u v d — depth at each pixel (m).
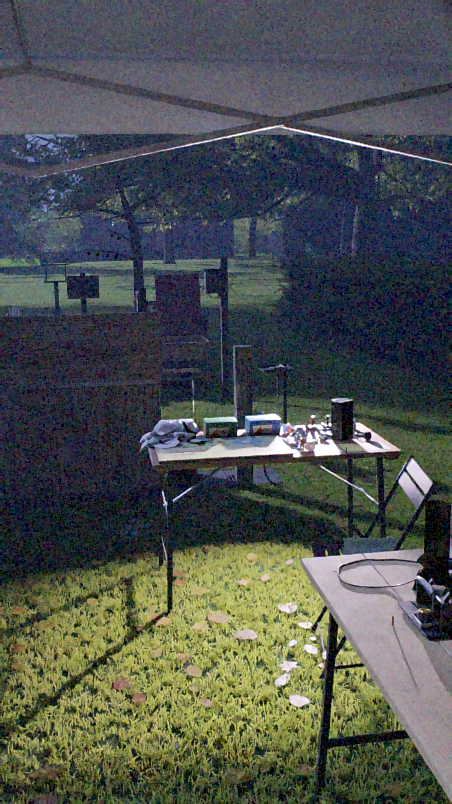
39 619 3.774
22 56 2.300
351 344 12.883
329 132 2.458
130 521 5.111
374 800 2.461
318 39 2.264
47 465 5.393
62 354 5.251
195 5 2.022
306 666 3.292
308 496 5.470
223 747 2.777
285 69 2.449
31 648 3.481
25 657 3.374
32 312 22.054
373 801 2.450
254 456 3.715
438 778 1.487
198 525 4.937
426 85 2.524
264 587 4.051
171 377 9.878
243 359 5.538
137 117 2.403
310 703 3.036
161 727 2.885
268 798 2.467
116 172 13.317
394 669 1.846
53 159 24.252
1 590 4.103
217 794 2.535
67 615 3.764
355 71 2.481
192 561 4.442
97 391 5.353
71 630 3.645
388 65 2.494
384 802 2.480
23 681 3.188
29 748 2.757
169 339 10.482
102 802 2.497
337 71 2.473
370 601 2.203
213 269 8.874
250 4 2.053
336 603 2.196
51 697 3.088
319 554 3.343
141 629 3.615
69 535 4.881
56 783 2.570
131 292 30.462
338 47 2.323
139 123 2.406
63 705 3.039
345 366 11.204
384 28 2.221
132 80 2.384
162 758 2.704
